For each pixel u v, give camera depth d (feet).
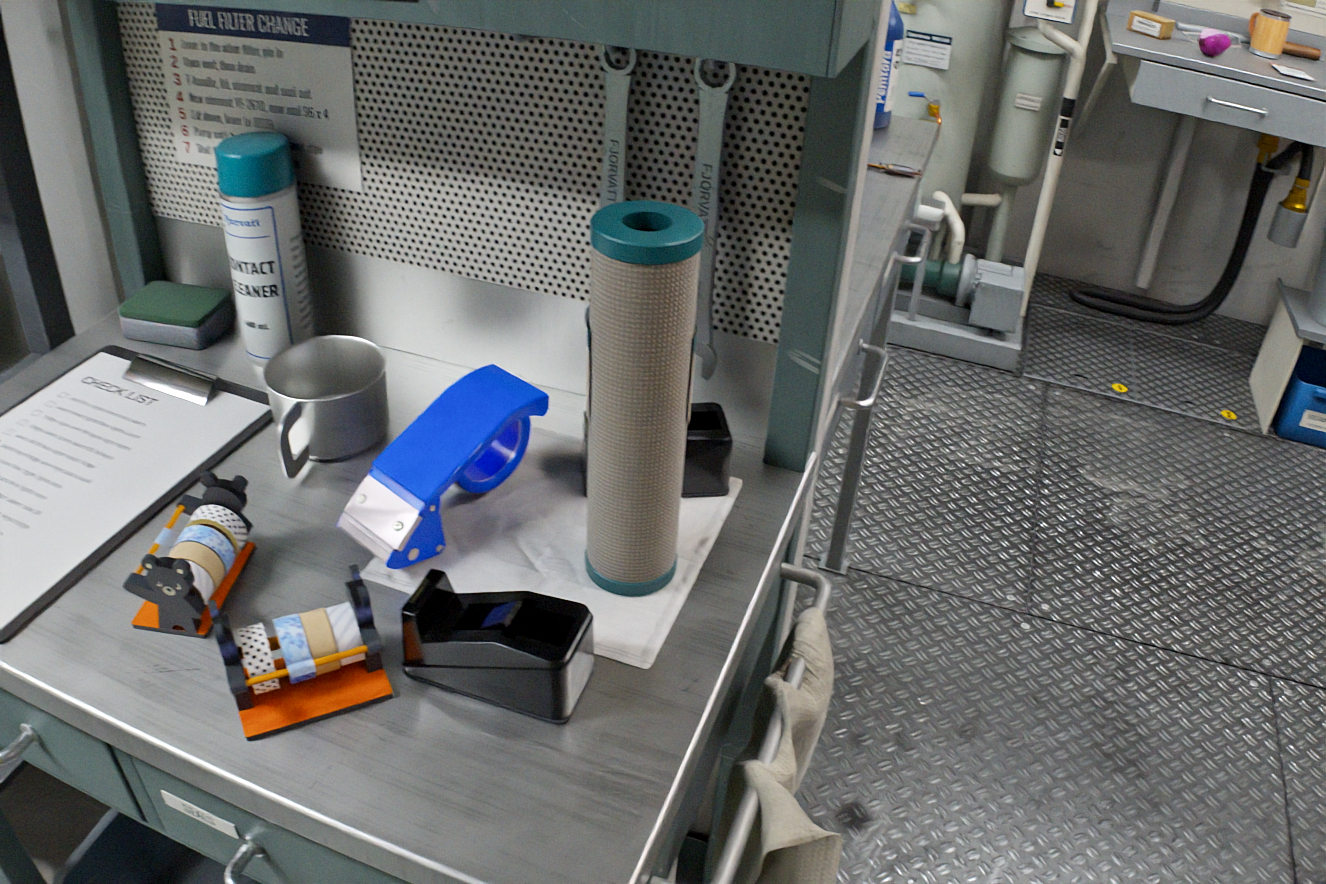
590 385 1.998
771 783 1.966
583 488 2.507
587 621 1.937
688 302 1.865
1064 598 6.372
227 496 2.152
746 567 2.324
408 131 2.598
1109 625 6.179
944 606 6.272
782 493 2.556
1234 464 7.738
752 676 3.089
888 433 7.819
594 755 1.870
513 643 1.870
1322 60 7.659
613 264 1.794
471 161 2.584
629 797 1.797
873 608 6.232
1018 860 4.773
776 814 1.929
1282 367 7.975
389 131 2.618
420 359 2.986
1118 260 10.123
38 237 3.206
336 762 1.811
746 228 2.426
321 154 2.724
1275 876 4.665
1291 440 8.090
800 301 2.377
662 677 2.039
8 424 2.578
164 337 2.963
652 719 1.949
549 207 2.579
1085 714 5.571
